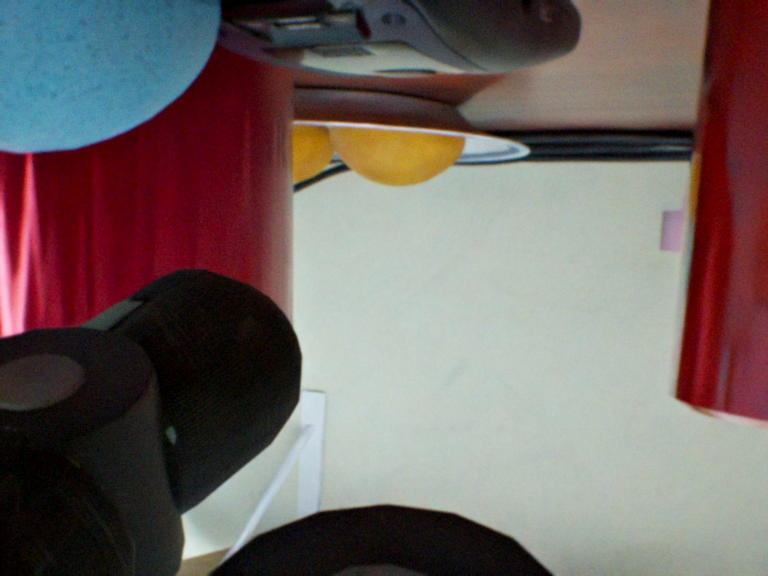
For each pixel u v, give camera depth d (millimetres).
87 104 220
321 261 1021
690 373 174
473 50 269
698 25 373
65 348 128
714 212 169
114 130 236
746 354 161
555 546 912
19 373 123
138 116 237
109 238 318
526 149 609
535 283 905
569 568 906
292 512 1059
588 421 888
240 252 351
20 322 309
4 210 306
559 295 895
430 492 974
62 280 312
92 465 116
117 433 117
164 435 126
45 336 130
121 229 319
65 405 118
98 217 316
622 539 880
